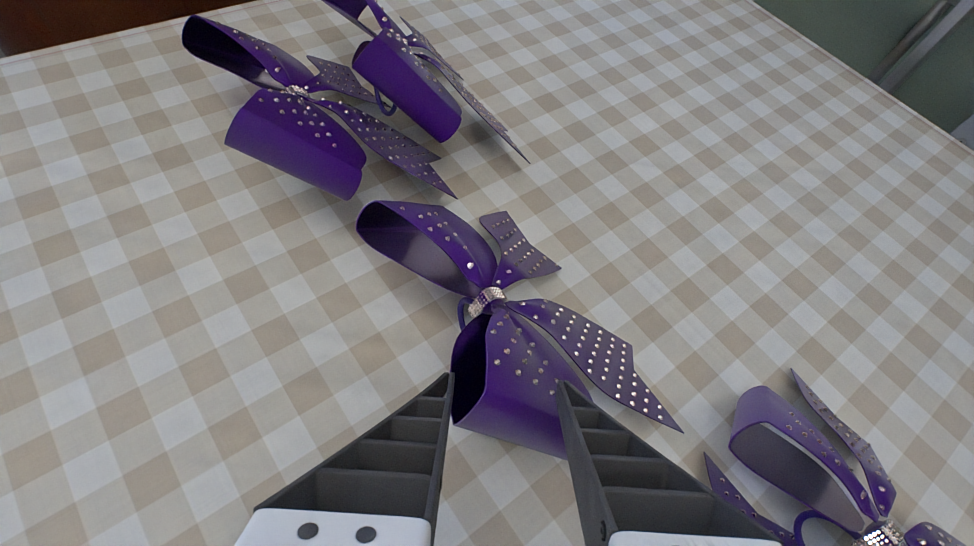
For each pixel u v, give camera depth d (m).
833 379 0.355
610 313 0.358
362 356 0.316
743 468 0.312
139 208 0.350
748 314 0.375
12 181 0.347
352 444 0.140
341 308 0.331
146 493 0.261
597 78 0.502
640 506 0.130
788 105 0.524
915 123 0.539
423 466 0.145
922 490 0.321
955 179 0.497
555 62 0.507
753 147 0.479
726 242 0.410
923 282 0.417
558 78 0.494
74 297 0.310
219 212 0.357
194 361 0.300
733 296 0.382
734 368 0.349
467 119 0.444
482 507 0.279
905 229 0.448
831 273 0.408
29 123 0.375
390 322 0.331
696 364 0.346
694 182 0.442
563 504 0.286
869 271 0.415
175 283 0.324
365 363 0.314
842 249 0.424
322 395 0.300
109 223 0.340
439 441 0.146
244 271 0.335
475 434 0.300
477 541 0.270
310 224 0.363
